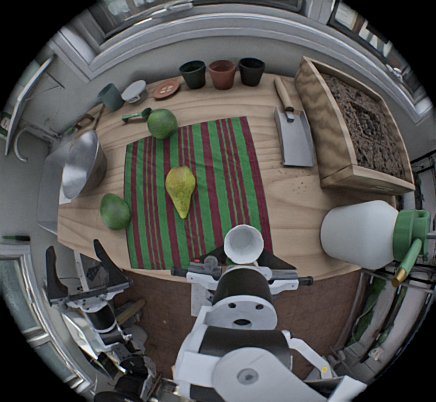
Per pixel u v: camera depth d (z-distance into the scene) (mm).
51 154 466
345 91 210
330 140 213
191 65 282
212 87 325
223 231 277
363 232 133
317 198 268
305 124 270
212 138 302
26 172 314
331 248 215
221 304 88
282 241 265
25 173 305
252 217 275
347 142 167
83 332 399
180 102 326
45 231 519
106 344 115
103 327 124
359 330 633
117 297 1165
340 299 959
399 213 83
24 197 315
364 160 182
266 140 292
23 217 303
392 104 176
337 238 194
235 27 175
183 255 278
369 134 207
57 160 561
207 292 651
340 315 920
